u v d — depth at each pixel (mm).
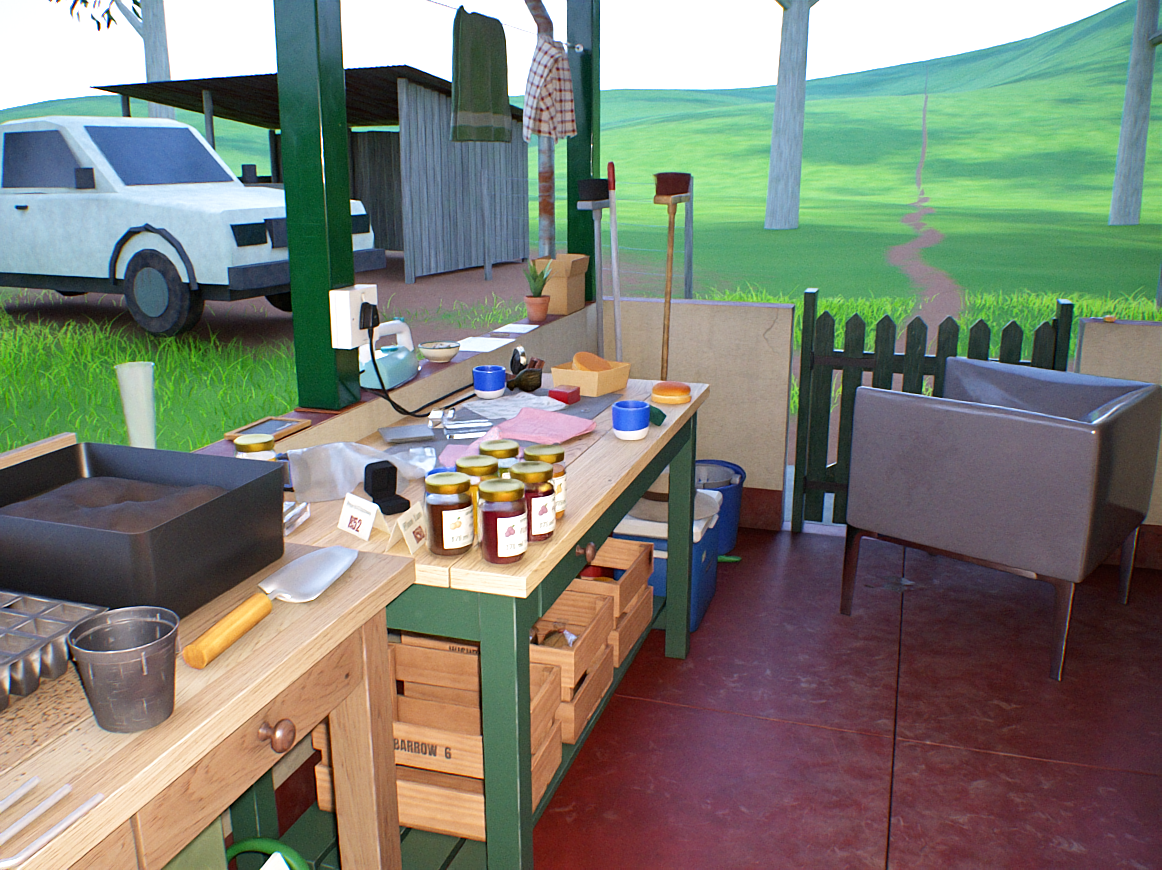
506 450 1707
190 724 903
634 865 2040
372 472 1759
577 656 2152
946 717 2577
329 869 1796
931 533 2908
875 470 2991
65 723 902
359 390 2231
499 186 13434
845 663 2866
